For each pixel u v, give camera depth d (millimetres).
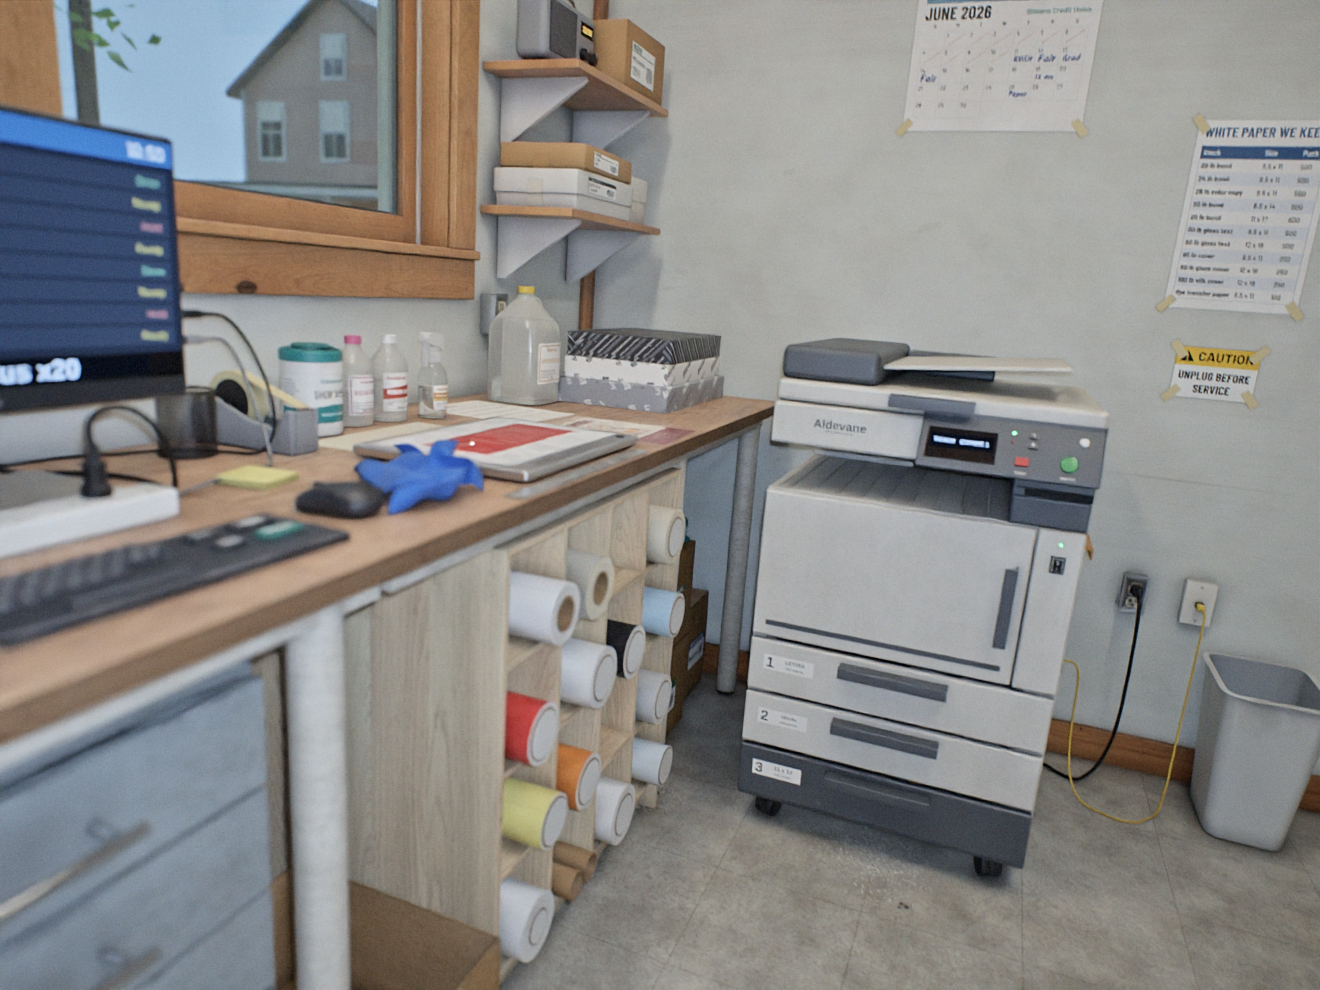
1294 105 2008
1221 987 1637
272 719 1481
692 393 2265
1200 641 2177
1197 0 2037
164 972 834
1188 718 2341
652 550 1775
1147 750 2378
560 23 2042
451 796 1365
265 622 785
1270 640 2234
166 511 1002
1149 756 2379
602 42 2223
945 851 1988
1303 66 1989
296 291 1607
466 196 2045
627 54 2215
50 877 669
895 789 1868
